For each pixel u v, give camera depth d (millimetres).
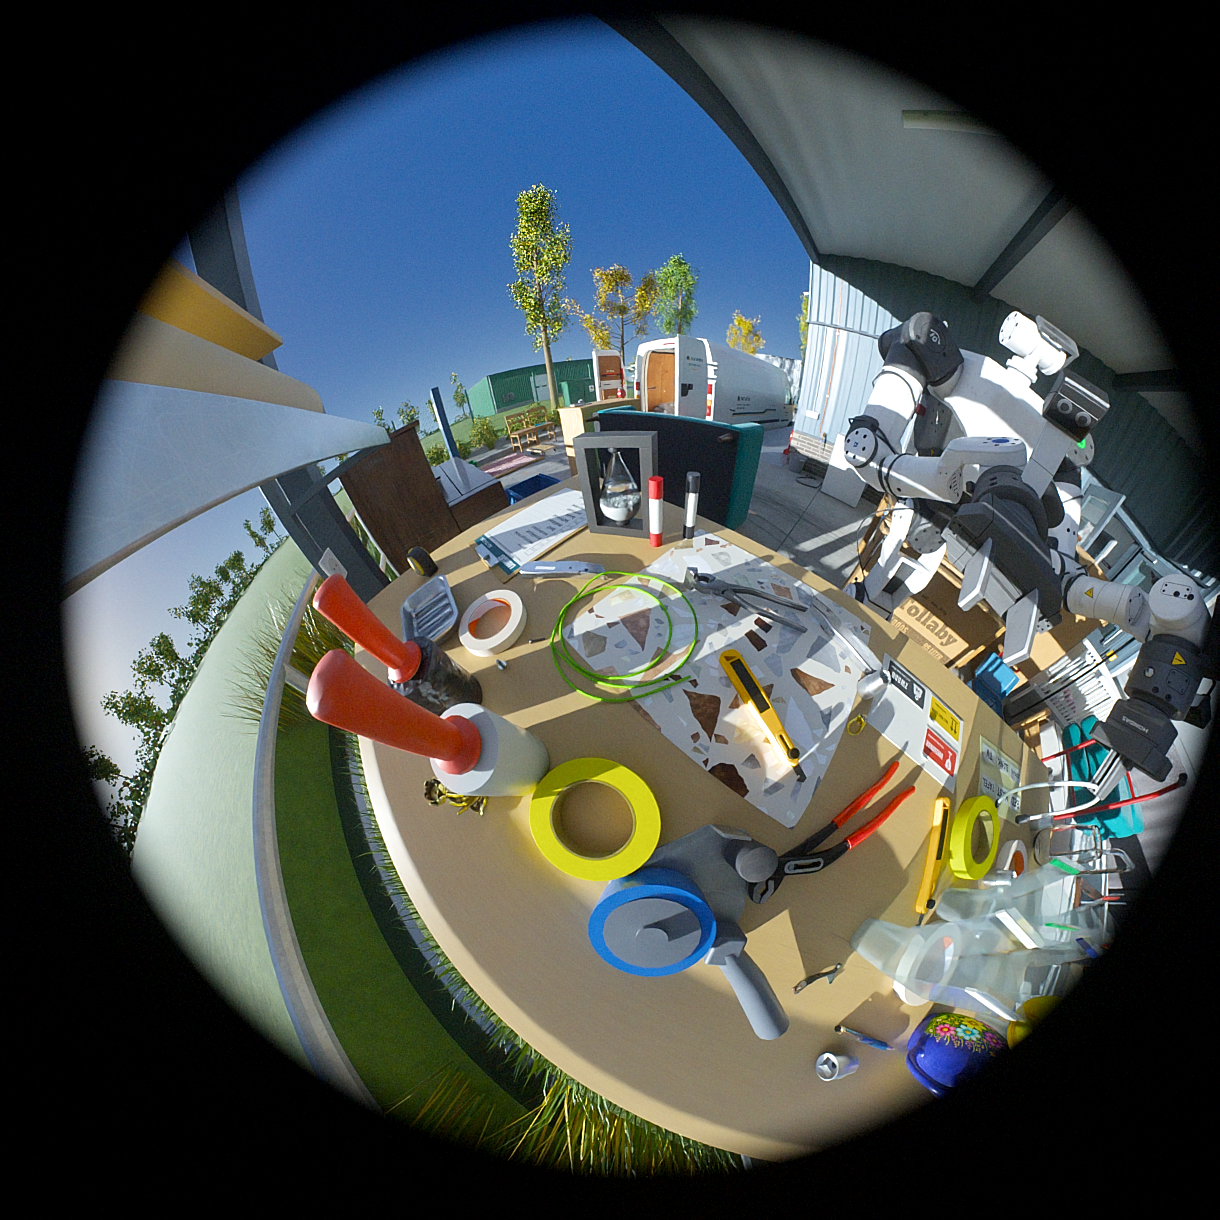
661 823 174
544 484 2355
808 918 70
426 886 81
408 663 167
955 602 684
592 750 227
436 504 707
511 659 302
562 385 6680
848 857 107
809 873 104
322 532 297
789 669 275
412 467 562
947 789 102
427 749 95
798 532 1988
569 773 191
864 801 140
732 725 238
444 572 436
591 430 2036
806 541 1896
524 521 535
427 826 137
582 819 177
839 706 232
